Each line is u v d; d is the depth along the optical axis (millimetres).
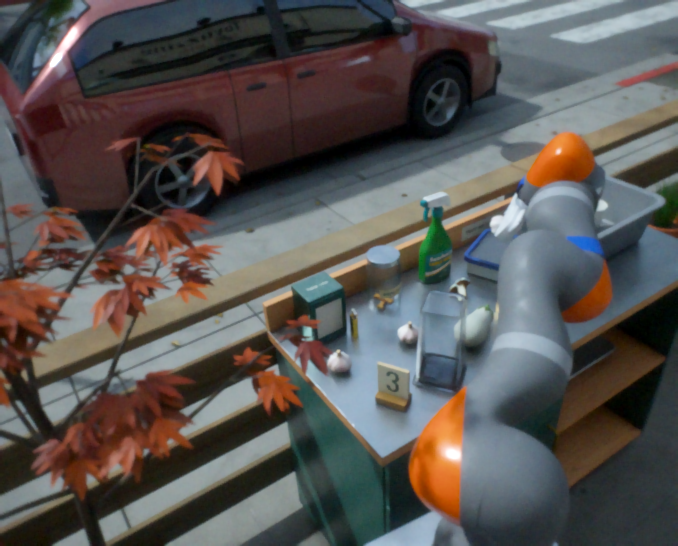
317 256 1704
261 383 897
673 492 2063
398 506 1366
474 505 854
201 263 1054
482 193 1954
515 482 839
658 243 1811
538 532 847
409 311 1617
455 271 1759
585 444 2142
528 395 953
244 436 1861
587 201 1227
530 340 986
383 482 1317
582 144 1346
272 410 1878
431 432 936
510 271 1073
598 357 1975
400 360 1461
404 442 1254
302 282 1503
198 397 1679
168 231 777
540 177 1398
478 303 1626
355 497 1517
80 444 766
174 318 1507
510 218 1503
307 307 1452
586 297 1075
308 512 1996
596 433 2179
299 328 1555
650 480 2106
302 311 1491
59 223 1021
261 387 935
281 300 1549
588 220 1194
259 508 2115
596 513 2017
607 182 1886
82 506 1075
